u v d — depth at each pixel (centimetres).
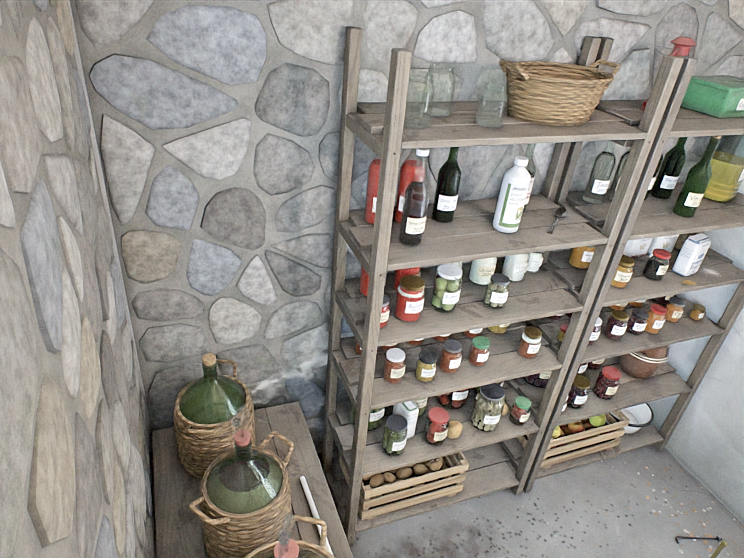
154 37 135.5
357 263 195.6
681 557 230.4
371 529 229.8
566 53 179.9
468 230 174.1
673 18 186.9
